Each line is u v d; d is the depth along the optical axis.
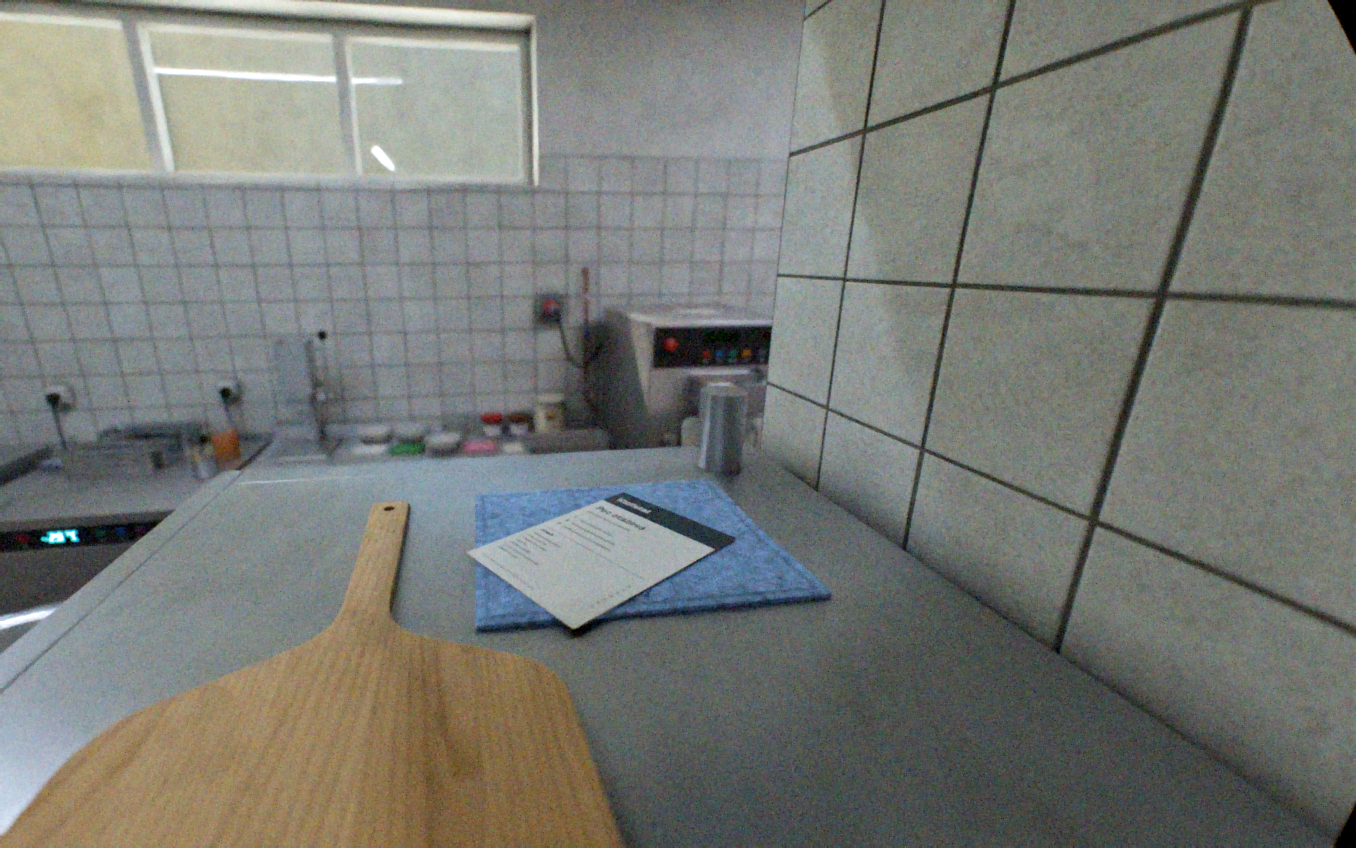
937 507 0.512
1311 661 0.289
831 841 0.266
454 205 2.429
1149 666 0.358
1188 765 0.308
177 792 0.278
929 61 0.500
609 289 2.633
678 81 2.428
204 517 0.599
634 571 0.483
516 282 2.561
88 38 4.280
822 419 0.679
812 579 0.472
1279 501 0.297
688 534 0.547
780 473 0.714
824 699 0.350
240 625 0.422
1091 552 0.386
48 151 4.537
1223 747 0.325
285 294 2.428
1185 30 0.327
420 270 2.484
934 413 0.511
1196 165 0.324
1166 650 0.349
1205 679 0.332
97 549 1.875
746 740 0.320
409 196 2.393
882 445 0.579
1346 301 0.272
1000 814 0.280
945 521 0.504
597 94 2.395
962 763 0.307
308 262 2.406
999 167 0.439
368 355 2.554
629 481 0.691
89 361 2.388
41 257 2.257
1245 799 0.289
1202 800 0.289
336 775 0.286
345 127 2.431
